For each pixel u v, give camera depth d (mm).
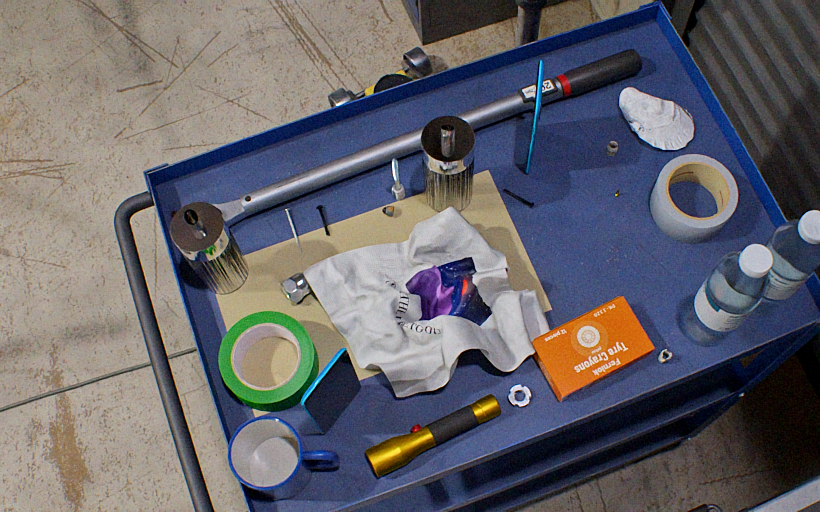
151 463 1943
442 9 2195
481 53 2292
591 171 1214
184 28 2360
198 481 1059
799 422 1920
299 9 2366
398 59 2295
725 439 1915
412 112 1257
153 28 2366
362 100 1231
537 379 1114
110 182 2200
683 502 1870
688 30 2037
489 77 1274
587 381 1080
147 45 2346
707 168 1160
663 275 1157
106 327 2062
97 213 2170
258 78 2291
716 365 1084
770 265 928
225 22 2361
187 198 1223
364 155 1201
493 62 1260
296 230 1199
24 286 2108
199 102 2273
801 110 1694
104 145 2239
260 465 1082
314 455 1004
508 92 1264
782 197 1916
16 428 1981
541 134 1238
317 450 1009
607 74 1237
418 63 2206
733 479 1882
